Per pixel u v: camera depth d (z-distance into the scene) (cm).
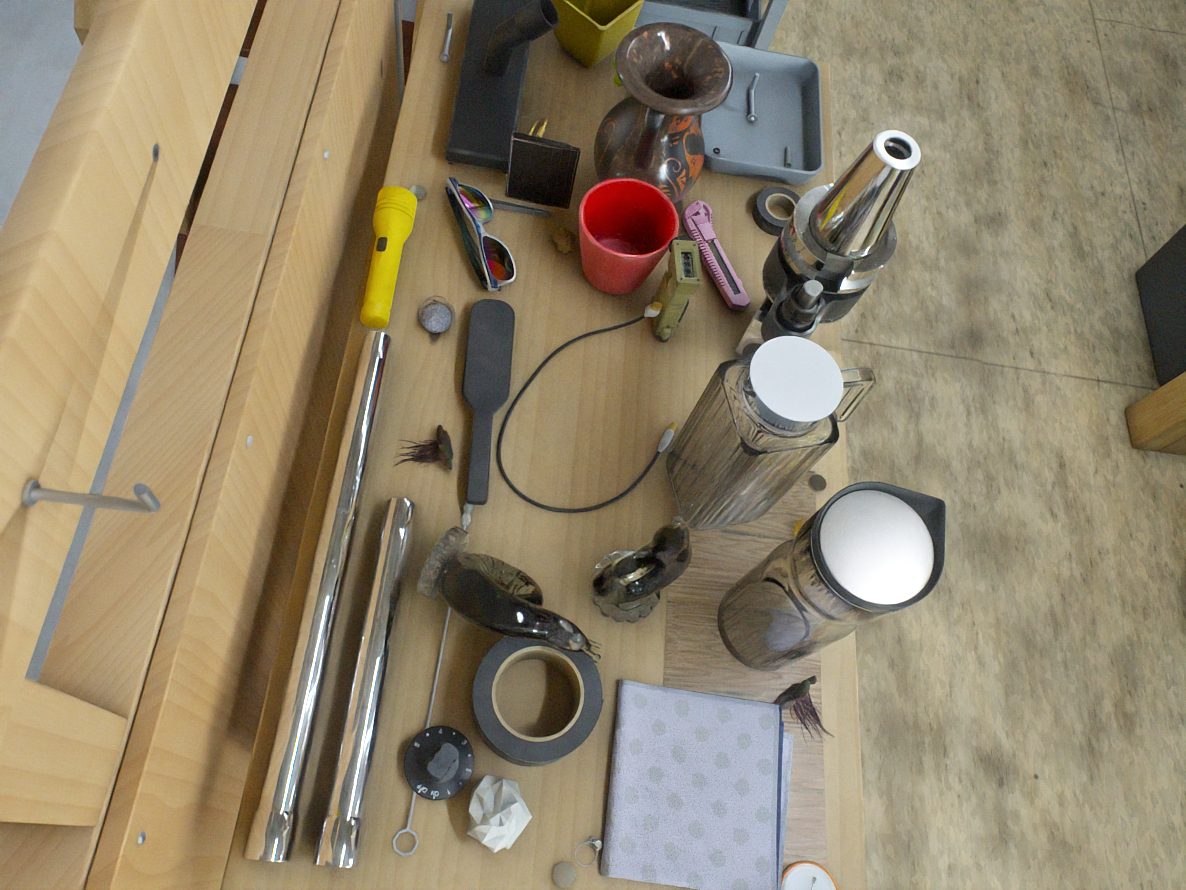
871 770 165.5
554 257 105.1
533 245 105.4
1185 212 238.6
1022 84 249.9
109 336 46.8
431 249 103.0
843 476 98.8
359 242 116.9
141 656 65.6
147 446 72.1
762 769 83.7
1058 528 192.8
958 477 194.3
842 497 67.8
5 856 59.4
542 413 96.5
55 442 42.6
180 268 79.2
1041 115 245.9
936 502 67.8
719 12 182.9
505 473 92.6
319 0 94.7
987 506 192.4
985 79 248.5
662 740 83.4
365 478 88.5
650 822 80.4
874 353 204.6
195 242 80.5
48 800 52.6
